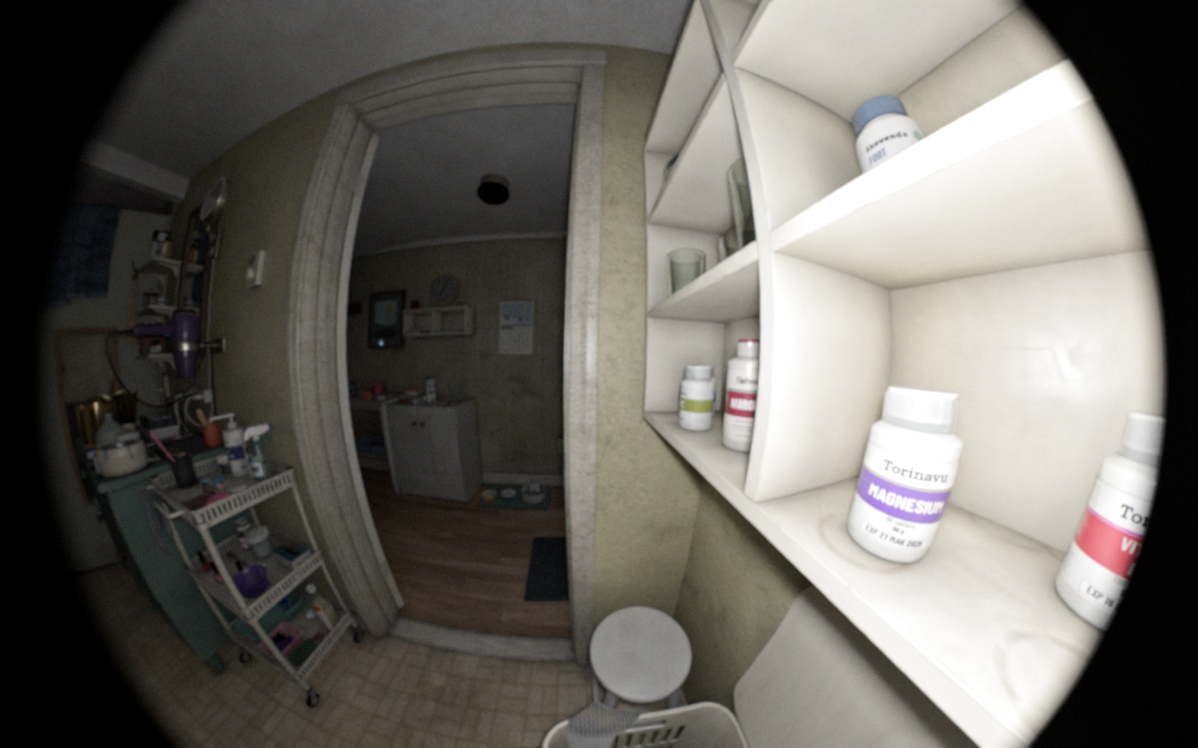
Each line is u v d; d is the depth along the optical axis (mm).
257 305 416
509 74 442
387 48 312
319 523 477
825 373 151
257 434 365
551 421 1954
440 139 763
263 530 393
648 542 571
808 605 185
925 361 125
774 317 144
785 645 187
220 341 393
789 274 142
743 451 255
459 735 304
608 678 331
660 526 568
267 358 437
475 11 288
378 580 621
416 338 1804
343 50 254
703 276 242
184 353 267
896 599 52
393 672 427
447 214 1401
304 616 405
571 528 539
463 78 425
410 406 1508
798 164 135
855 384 155
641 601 592
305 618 401
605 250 500
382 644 510
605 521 555
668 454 551
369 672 391
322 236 462
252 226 381
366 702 295
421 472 1553
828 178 138
